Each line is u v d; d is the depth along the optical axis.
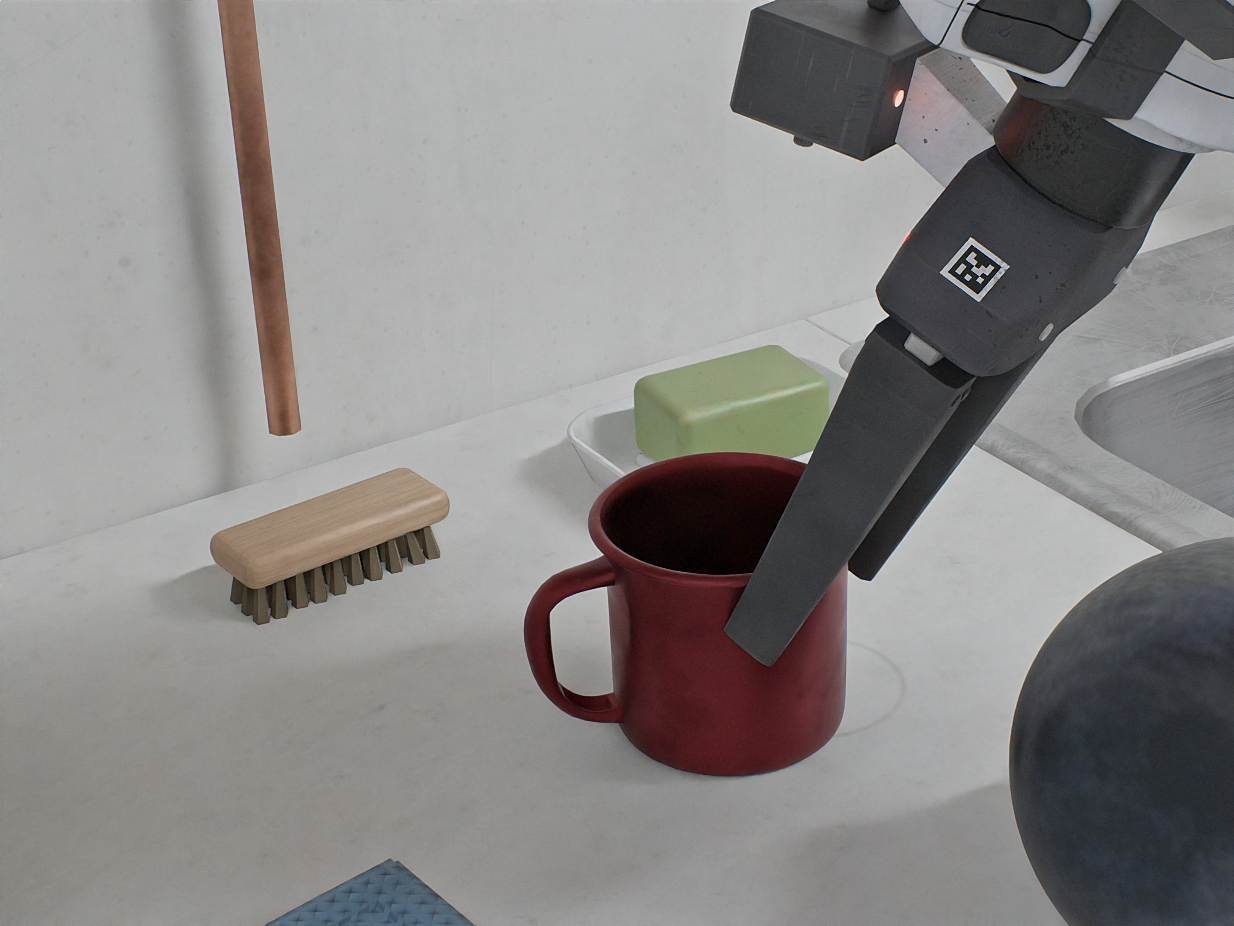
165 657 0.875
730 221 1.080
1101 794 0.646
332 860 0.761
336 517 0.906
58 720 0.840
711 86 1.047
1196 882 0.628
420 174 0.986
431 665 0.862
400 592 0.909
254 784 0.800
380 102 0.963
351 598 0.907
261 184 0.916
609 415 0.992
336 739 0.822
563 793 0.788
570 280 1.046
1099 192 0.663
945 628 0.870
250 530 0.900
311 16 0.933
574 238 1.039
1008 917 0.721
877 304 1.131
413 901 0.732
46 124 0.892
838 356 1.081
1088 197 0.664
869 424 0.689
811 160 1.092
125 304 0.937
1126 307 1.110
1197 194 1.236
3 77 0.877
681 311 1.085
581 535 0.943
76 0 0.881
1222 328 1.085
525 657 0.864
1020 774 0.668
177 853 0.768
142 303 0.941
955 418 0.774
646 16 1.016
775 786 0.787
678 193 1.059
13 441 0.933
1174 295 1.120
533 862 0.756
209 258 0.949
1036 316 0.659
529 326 1.043
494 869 0.753
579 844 0.763
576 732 0.820
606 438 0.991
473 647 0.872
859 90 0.678
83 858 0.767
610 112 1.024
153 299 0.942
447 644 0.874
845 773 0.792
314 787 0.797
